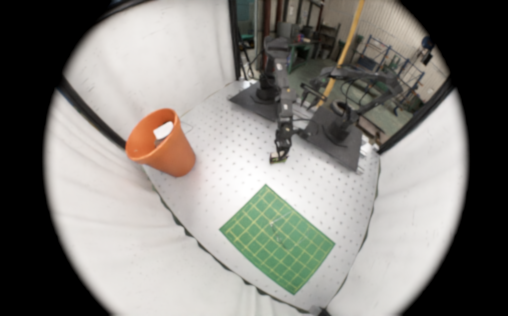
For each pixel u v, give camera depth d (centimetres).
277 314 21.8
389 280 14.4
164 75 51.2
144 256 16.0
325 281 33.3
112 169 29.4
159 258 19.8
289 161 61.2
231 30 60.3
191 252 33.9
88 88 18.7
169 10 25.8
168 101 63.1
